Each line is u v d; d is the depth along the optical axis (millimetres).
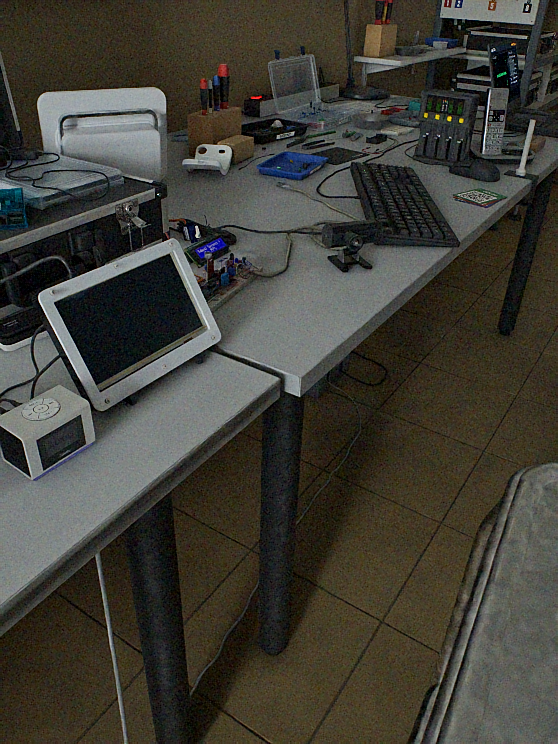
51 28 1327
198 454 585
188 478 1609
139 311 648
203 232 1006
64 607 1275
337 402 1912
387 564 1396
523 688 358
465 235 1067
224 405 633
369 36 2350
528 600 409
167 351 667
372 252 989
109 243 870
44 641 1210
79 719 1086
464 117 1374
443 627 1265
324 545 1436
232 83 1880
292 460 920
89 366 599
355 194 1241
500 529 467
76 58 1402
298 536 1457
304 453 1706
